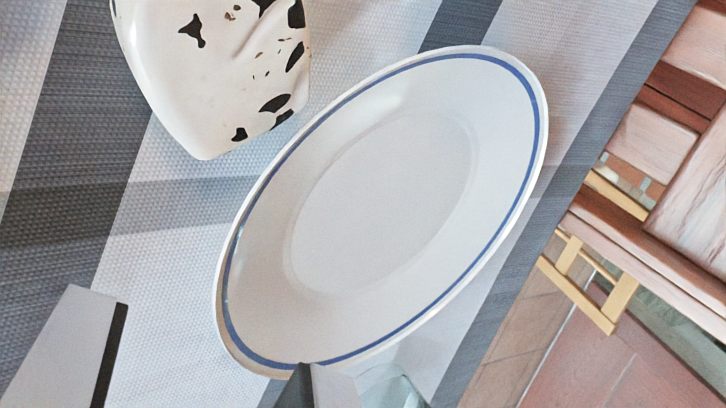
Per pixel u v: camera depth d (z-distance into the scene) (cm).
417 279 35.9
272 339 30.9
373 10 26.2
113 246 24.9
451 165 33.2
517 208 36.7
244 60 20.7
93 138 22.2
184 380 30.9
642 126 44.9
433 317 40.9
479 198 35.5
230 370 32.4
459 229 36.0
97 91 21.4
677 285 41.5
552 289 256.2
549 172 40.0
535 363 280.1
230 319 28.2
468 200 35.3
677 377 242.4
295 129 27.1
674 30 39.2
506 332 252.5
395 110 28.6
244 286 28.1
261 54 20.9
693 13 43.1
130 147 23.1
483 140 33.3
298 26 21.2
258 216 26.4
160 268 26.8
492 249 37.3
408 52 28.5
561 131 38.5
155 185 24.6
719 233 42.1
